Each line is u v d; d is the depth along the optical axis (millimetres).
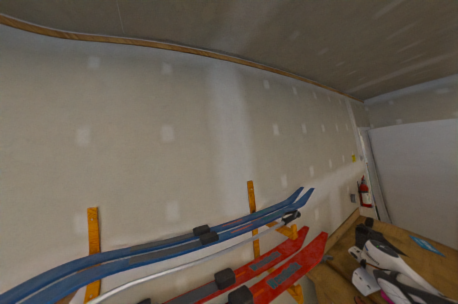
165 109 727
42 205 427
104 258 407
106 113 604
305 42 892
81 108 560
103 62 642
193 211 664
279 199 899
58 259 413
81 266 374
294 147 1077
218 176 762
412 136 1716
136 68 709
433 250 911
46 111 494
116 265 377
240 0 592
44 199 433
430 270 803
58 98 524
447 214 1579
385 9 633
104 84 625
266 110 1035
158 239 569
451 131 1526
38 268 395
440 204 1597
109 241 488
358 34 786
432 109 1710
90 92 590
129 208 556
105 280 447
